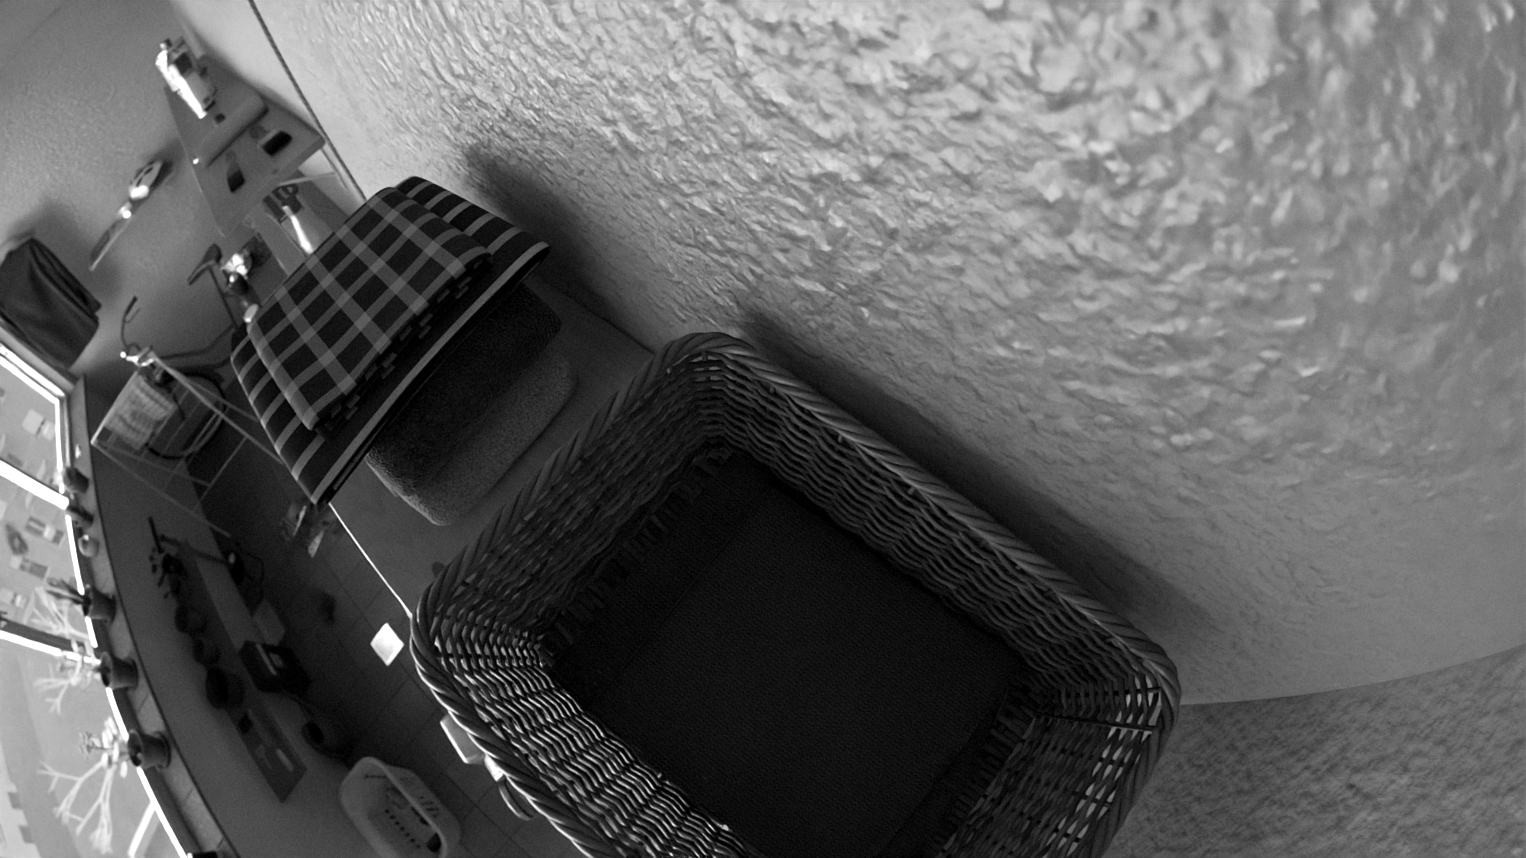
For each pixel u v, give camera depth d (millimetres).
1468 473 66
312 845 1147
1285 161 78
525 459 398
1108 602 276
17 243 923
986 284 179
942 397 246
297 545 2191
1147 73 90
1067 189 131
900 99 144
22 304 988
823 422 282
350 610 2074
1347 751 129
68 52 751
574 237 369
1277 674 197
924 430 277
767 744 270
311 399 266
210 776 988
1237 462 147
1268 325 109
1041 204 140
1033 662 295
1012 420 223
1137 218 121
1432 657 98
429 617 226
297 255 1078
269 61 580
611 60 203
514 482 390
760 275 265
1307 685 181
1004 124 129
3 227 803
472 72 273
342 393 270
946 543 277
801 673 288
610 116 235
